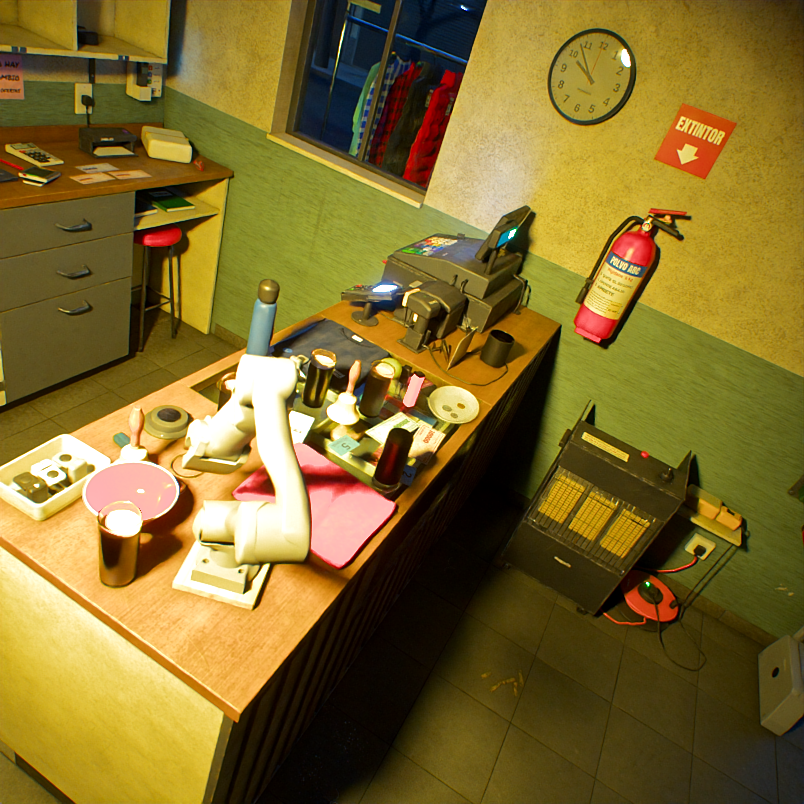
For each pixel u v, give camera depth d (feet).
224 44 8.437
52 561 3.154
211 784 3.346
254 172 9.081
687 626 8.443
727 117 6.281
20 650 3.791
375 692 6.327
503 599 7.854
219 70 8.638
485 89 7.194
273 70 8.276
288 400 2.495
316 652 3.884
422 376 5.127
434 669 6.746
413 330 6.058
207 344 10.520
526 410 8.715
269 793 5.297
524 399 8.656
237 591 3.247
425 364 5.976
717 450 7.745
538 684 6.984
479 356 6.457
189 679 2.911
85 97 8.003
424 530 5.921
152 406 4.328
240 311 10.348
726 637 8.493
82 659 3.421
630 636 7.985
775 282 6.700
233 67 8.522
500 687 6.808
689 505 7.706
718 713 7.404
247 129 8.832
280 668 3.113
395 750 5.911
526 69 6.915
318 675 4.468
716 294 7.009
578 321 7.350
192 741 3.224
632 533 7.163
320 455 4.329
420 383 5.157
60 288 7.471
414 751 5.957
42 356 7.746
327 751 5.718
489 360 6.299
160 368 9.617
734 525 7.543
